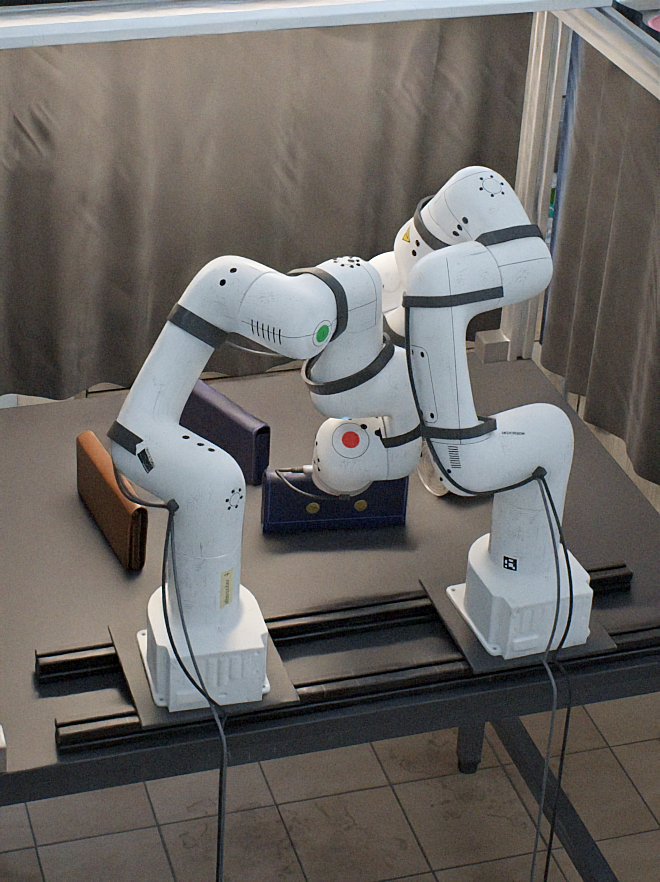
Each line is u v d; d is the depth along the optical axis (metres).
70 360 2.681
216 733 2.083
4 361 2.684
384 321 2.263
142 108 2.548
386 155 2.700
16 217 2.585
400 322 2.232
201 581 2.039
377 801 3.133
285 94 2.600
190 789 3.144
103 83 2.531
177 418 2.098
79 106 2.522
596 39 2.452
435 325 2.023
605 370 2.640
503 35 2.669
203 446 2.022
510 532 2.148
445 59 2.658
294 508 2.404
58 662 2.139
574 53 2.667
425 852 3.034
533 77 2.663
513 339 2.824
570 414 2.709
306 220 2.720
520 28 2.670
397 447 2.173
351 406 2.134
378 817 3.100
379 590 2.324
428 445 2.063
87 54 2.495
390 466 2.184
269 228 2.679
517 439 2.072
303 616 2.233
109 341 2.717
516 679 2.182
